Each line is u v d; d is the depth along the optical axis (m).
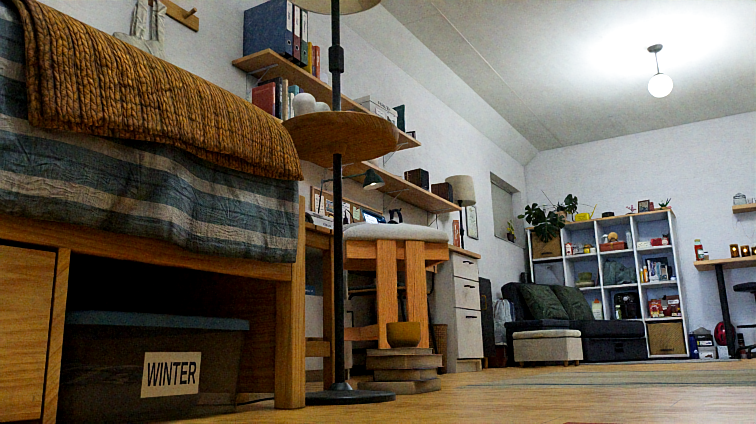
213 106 1.059
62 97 0.815
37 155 0.786
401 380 1.605
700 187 6.521
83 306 1.542
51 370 0.797
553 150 7.394
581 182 7.156
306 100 1.503
